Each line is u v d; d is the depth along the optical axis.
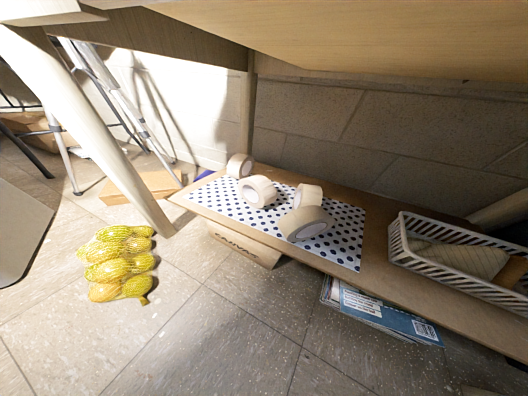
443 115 0.420
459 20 0.095
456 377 0.344
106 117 1.236
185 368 0.323
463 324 0.270
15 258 0.429
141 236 0.513
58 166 0.928
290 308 0.426
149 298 0.419
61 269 0.460
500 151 0.417
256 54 0.470
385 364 0.352
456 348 0.385
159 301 0.415
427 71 0.261
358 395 0.312
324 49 0.189
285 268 0.520
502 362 0.371
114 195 0.664
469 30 0.106
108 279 0.373
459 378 0.343
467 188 0.501
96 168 0.944
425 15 0.093
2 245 0.413
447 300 0.300
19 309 0.378
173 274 0.474
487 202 0.502
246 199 0.483
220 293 0.442
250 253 0.487
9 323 0.357
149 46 0.281
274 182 0.616
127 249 0.481
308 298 0.450
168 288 0.442
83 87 1.102
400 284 0.319
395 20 0.102
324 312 0.425
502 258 0.288
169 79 0.735
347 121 0.527
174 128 0.954
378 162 0.568
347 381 0.326
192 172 1.000
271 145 0.724
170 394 0.295
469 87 0.338
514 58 0.153
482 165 0.450
